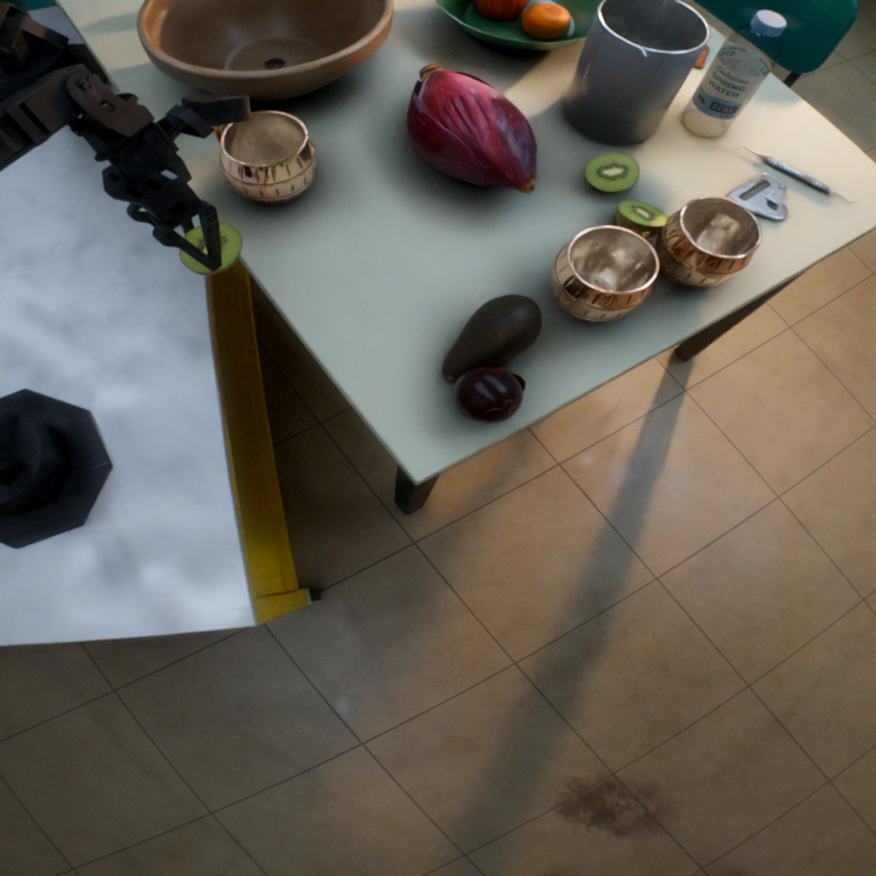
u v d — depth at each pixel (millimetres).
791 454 1498
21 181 921
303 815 1148
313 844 1124
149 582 734
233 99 559
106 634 707
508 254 787
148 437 798
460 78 769
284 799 1158
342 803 1164
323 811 1154
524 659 1300
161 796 1138
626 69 723
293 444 1436
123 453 788
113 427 799
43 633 700
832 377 1578
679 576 1381
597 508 1427
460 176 769
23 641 694
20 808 1092
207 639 1272
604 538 1404
